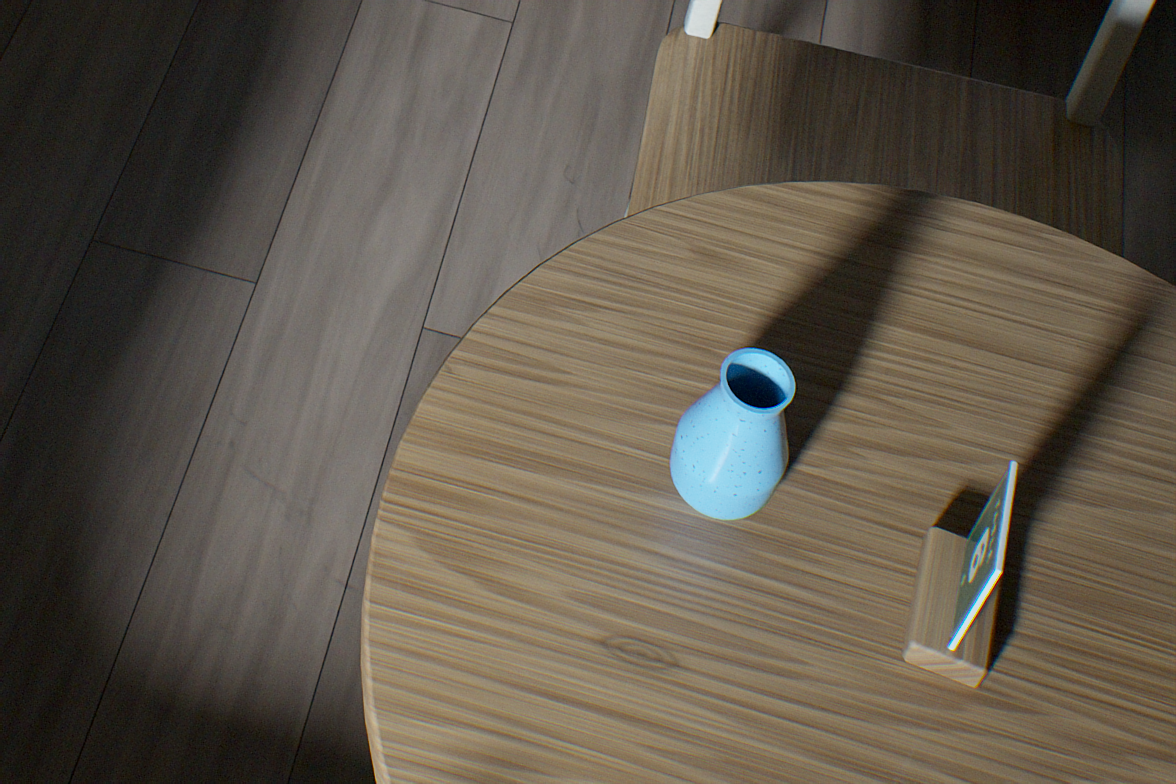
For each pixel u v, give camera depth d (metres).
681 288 1.379
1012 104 1.926
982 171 1.869
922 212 1.446
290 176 2.346
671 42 1.927
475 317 2.250
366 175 2.360
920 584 1.236
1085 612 1.261
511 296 1.358
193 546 2.039
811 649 1.222
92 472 2.078
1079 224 1.842
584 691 1.189
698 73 1.906
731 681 1.203
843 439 1.318
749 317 1.370
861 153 1.866
